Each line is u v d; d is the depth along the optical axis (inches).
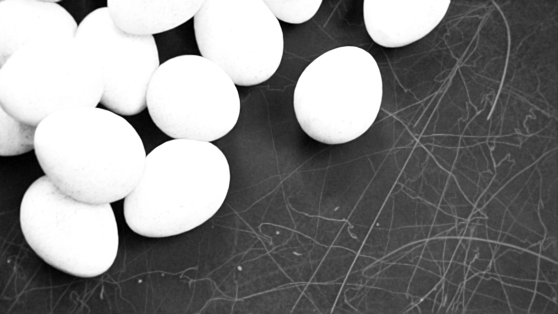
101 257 21.12
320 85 21.91
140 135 23.90
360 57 22.63
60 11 23.08
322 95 21.82
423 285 22.75
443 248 23.04
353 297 22.64
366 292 22.68
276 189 23.48
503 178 23.62
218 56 22.62
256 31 22.43
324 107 21.79
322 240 23.08
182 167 21.23
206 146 21.92
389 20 22.86
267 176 23.59
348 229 23.17
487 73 24.52
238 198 23.40
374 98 22.30
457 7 25.12
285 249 23.00
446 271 22.86
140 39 22.63
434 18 23.27
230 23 22.28
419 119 24.10
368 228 23.19
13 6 22.61
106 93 22.57
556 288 22.74
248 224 23.19
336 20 24.96
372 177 23.60
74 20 24.91
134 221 21.50
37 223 20.93
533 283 22.78
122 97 22.59
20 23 22.35
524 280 22.80
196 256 22.93
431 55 24.67
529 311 22.56
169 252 22.95
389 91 24.34
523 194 23.49
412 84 24.40
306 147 23.83
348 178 23.59
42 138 19.44
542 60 24.66
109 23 22.41
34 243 21.16
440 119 24.10
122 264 22.85
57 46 20.48
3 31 22.36
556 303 22.63
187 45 24.70
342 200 23.41
